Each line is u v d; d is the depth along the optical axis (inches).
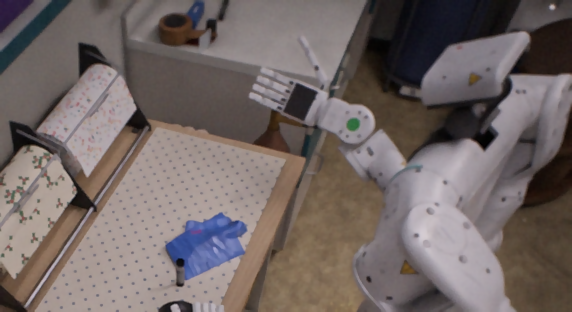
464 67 28.02
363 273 30.39
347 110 46.86
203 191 57.22
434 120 114.38
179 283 49.99
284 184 57.34
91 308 49.82
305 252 96.95
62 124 52.25
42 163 49.83
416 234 26.68
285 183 57.41
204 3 74.01
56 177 50.78
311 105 49.49
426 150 31.04
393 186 30.49
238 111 74.46
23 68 55.43
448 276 26.07
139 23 74.32
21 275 52.53
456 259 26.48
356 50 111.88
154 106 79.98
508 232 96.98
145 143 62.08
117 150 61.68
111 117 56.40
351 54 104.71
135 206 56.56
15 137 52.34
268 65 67.68
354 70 115.41
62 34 59.80
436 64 29.72
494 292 26.65
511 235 96.58
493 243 42.49
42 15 41.37
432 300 28.73
